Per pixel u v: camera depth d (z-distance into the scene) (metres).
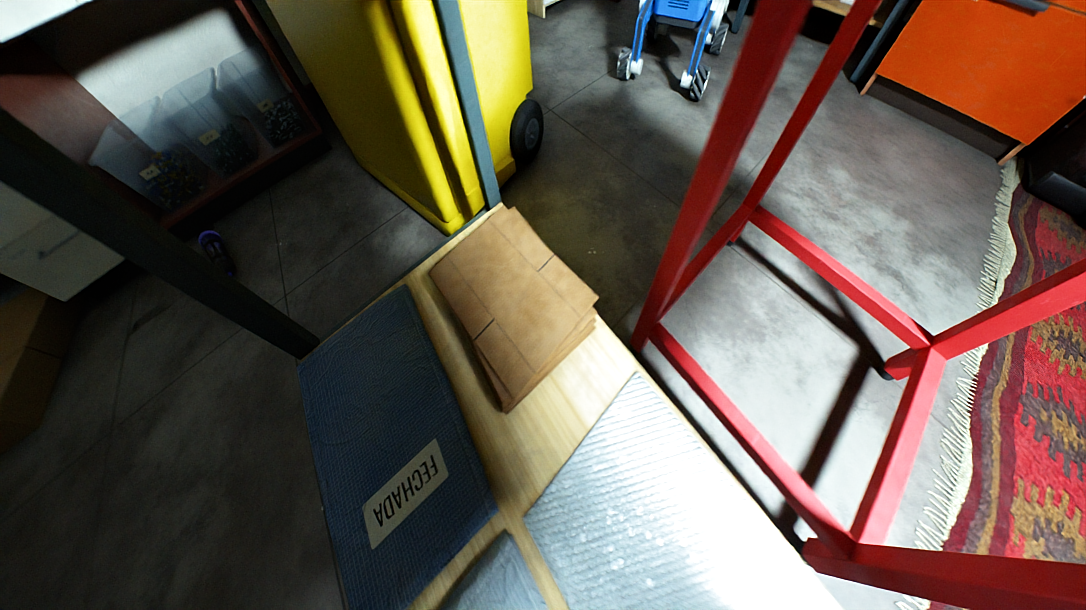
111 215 0.296
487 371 0.480
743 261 0.854
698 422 0.659
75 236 0.859
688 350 0.741
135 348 0.912
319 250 1.039
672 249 0.454
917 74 1.043
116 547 0.630
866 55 1.193
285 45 1.372
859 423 0.623
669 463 0.433
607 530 0.402
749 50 0.249
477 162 0.634
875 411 0.630
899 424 0.503
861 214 0.902
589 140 1.200
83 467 0.730
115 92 1.066
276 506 0.650
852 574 0.421
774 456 0.493
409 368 0.527
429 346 0.551
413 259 0.973
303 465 0.689
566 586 0.374
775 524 0.556
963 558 0.291
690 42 1.570
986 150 0.995
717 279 0.832
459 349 0.553
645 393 0.481
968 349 0.500
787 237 0.718
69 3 0.661
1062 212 0.838
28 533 0.657
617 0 1.938
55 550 0.634
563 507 0.416
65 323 0.965
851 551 0.421
